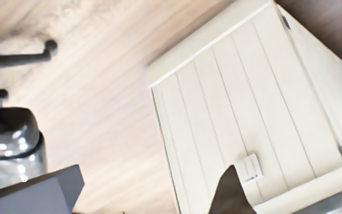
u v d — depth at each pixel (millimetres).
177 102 1851
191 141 1746
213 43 1807
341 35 2138
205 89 1772
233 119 1646
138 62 1980
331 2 1918
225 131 1655
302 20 1979
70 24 1698
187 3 1738
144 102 2262
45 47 1722
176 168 1759
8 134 1254
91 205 3261
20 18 1621
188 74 1854
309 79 1518
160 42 1898
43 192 162
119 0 1649
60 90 2030
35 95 2021
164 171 3030
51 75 1927
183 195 1701
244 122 1613
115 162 2758
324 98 1509
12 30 1661
